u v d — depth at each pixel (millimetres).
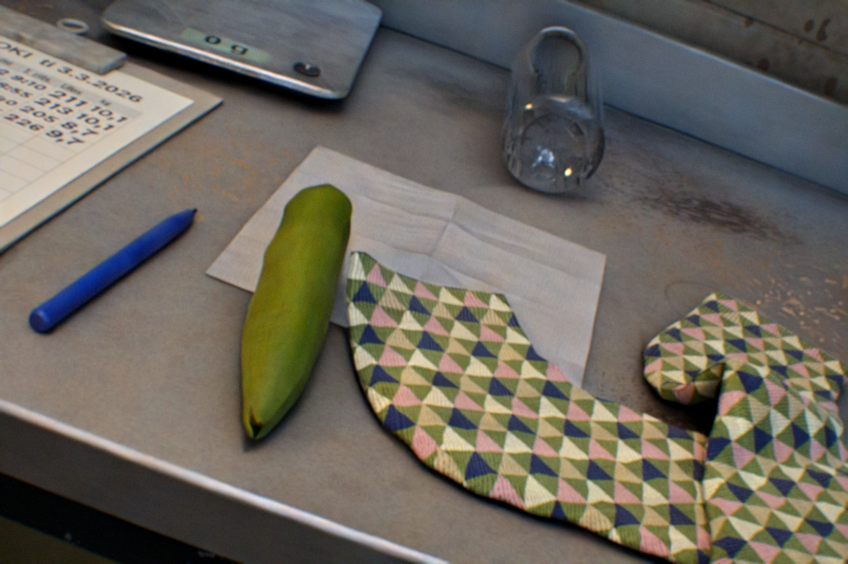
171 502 450
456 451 490
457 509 475
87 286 511
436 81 894
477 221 702
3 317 489
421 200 705
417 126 805
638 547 479
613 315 658
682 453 539
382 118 799
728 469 523
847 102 960
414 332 556
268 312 502
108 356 489
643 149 906
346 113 788
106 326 507
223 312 544
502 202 741
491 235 694
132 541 499
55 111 654
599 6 958
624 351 627
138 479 447
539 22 946
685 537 487
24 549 1072
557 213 753
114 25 753
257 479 453
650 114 965
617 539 480
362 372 526
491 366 555
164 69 761
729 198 874
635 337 644
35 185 579
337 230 558
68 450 447
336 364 536
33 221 553
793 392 563
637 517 489
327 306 523
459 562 448
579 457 514
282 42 814
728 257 778
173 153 664
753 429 538
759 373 553
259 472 457
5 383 454
